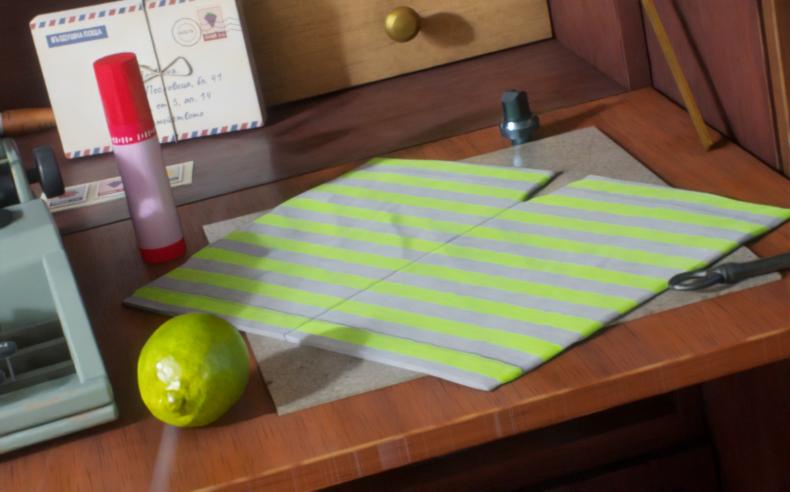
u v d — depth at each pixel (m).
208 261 1.199
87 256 1.271
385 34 1.516
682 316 0.995
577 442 1.464
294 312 1.090
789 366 1.252
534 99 1.406
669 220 1.109
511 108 1.297
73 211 1.369
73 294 1.041
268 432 0.962
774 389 1.295
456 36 1.529
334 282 1.122
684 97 1.242
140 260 1.243
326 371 1.013
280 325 1.075
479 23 1.530
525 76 1.466
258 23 1.491
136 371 1.069
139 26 1.447
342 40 1.510
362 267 1.136
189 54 1.452
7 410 0.978
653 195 1.154
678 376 0.953
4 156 1.203
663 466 1.464
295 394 0.993
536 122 1.302
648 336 0.980
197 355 0.955
